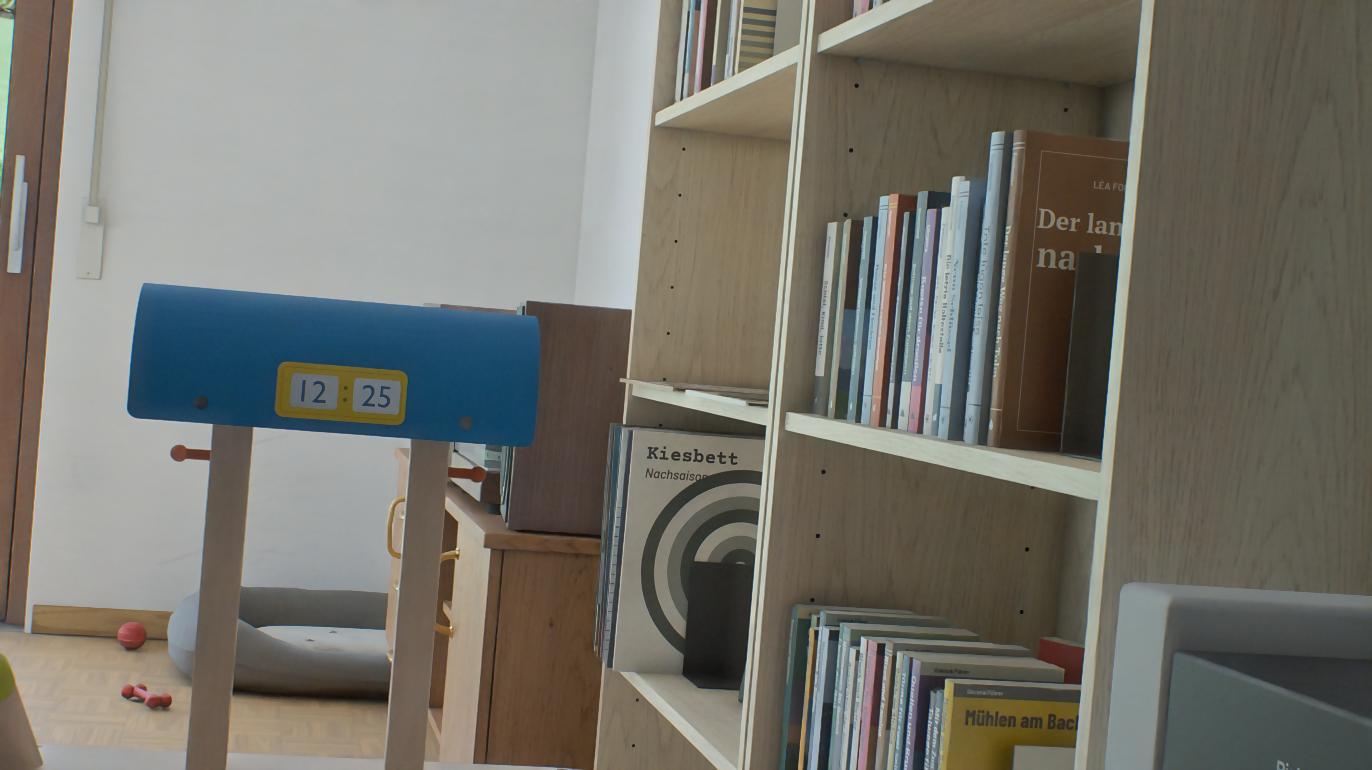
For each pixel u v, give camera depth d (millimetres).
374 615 5190
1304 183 1236
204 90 5255
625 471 2608
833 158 1981
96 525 5239
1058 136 1509
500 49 5416
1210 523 1231
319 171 5326
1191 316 1223
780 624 1988
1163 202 1216
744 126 2673
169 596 5285
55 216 5283
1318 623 976
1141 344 1217
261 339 1420
